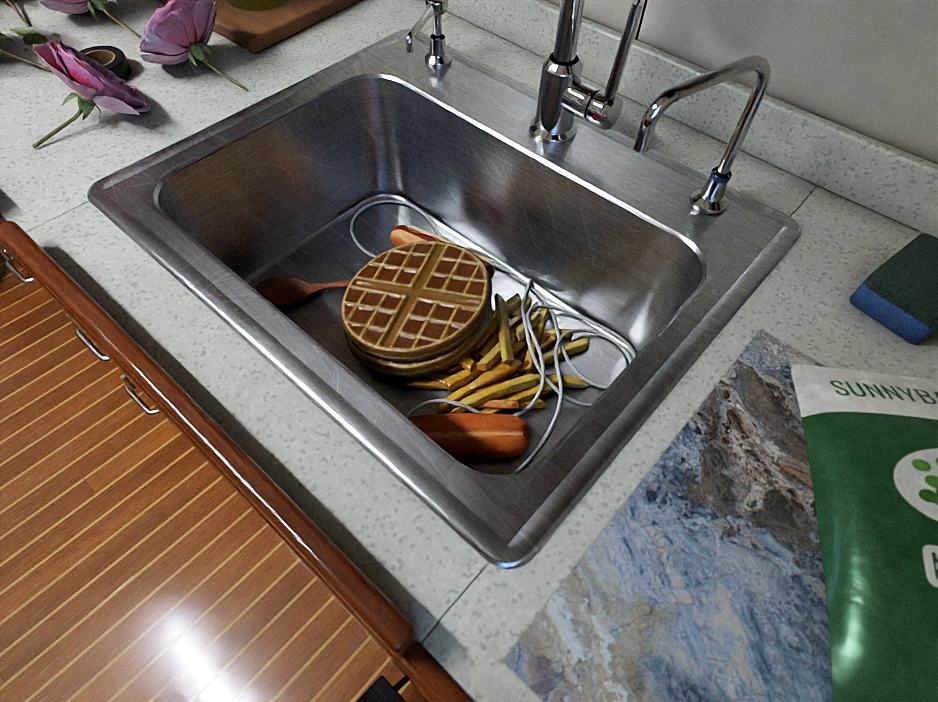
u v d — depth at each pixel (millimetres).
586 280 700
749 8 585
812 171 622
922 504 369
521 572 394
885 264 520
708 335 507
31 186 599
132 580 1245
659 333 510
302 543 369
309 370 479
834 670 345
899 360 501
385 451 438
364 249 791
